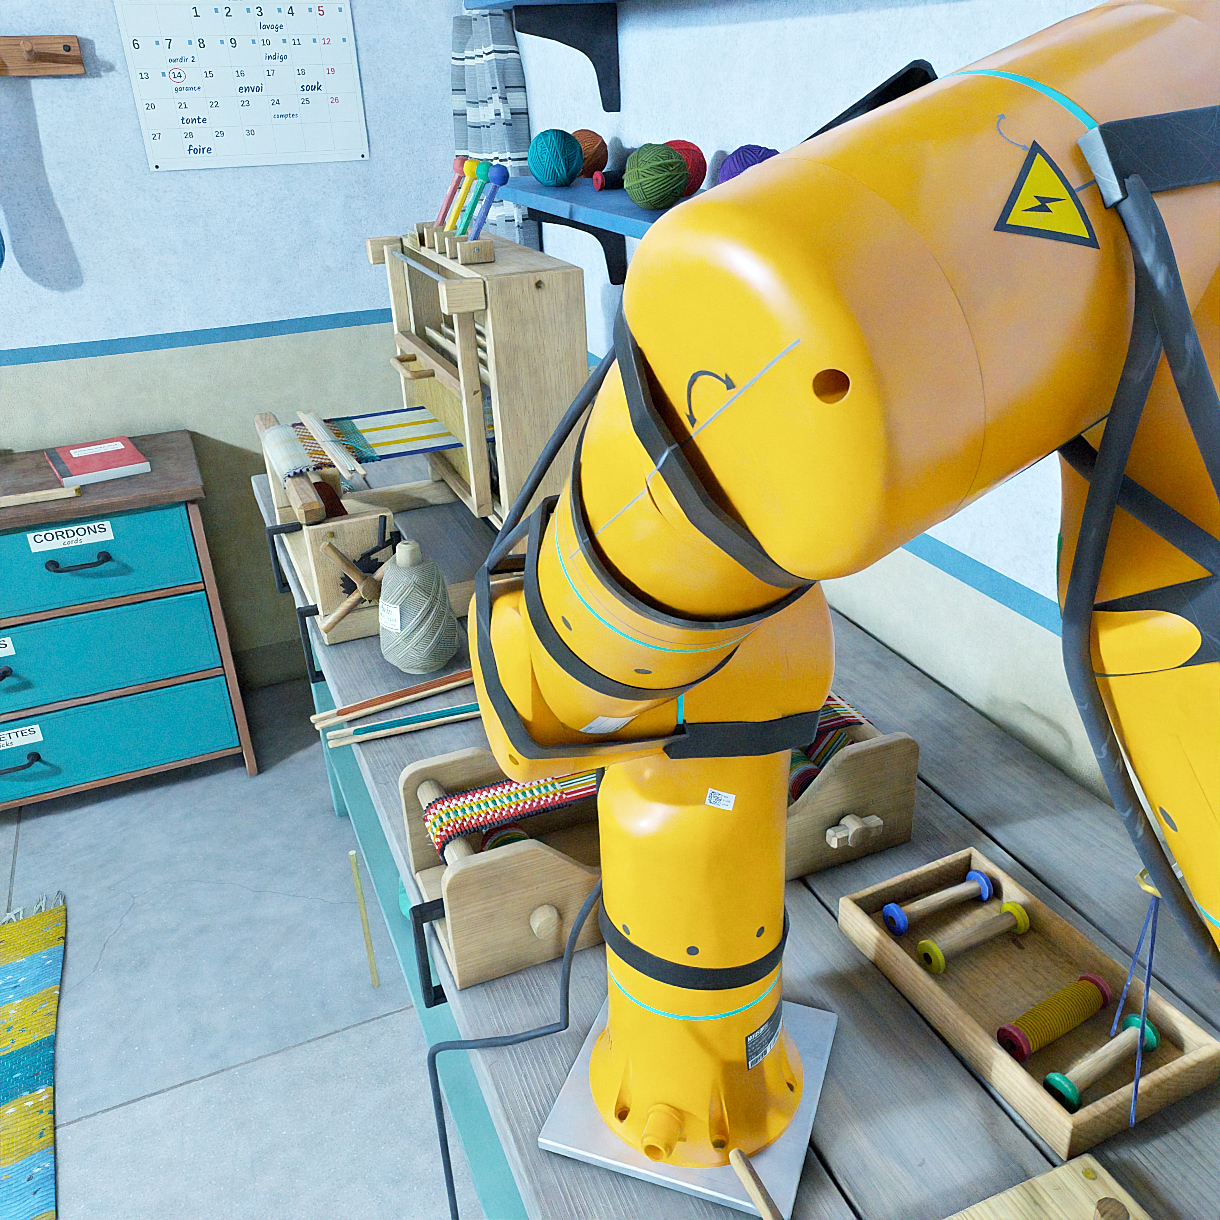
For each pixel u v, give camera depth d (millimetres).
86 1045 1912
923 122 254
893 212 235
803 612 633
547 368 1471
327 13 2435
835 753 1107
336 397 2771
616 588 401
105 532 2265
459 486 1618
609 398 366
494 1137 1479
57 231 2405
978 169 244
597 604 440
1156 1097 796
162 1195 1653
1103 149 247
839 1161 780
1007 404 246
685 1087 756
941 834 1095
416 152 2620
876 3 1220
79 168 2375
